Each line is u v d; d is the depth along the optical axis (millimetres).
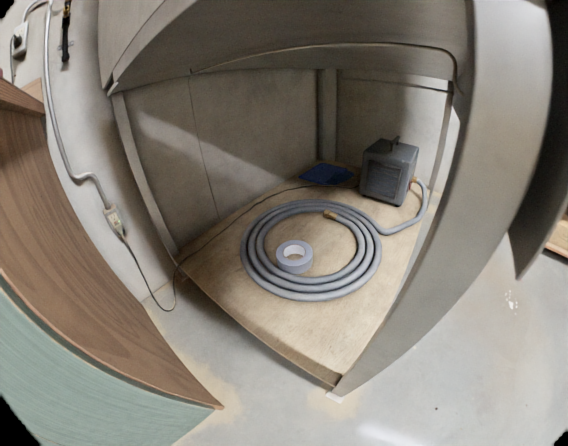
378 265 723
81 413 75
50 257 164
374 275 711
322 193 1194
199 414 309
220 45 258
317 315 599
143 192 629
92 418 87
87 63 326
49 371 61
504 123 56
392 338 171
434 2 78
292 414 432
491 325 551
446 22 108
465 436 226
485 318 588
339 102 1577
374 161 984
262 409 445
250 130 1010
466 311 644
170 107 647
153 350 385
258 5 119
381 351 194
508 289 661
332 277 688
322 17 161
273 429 387
